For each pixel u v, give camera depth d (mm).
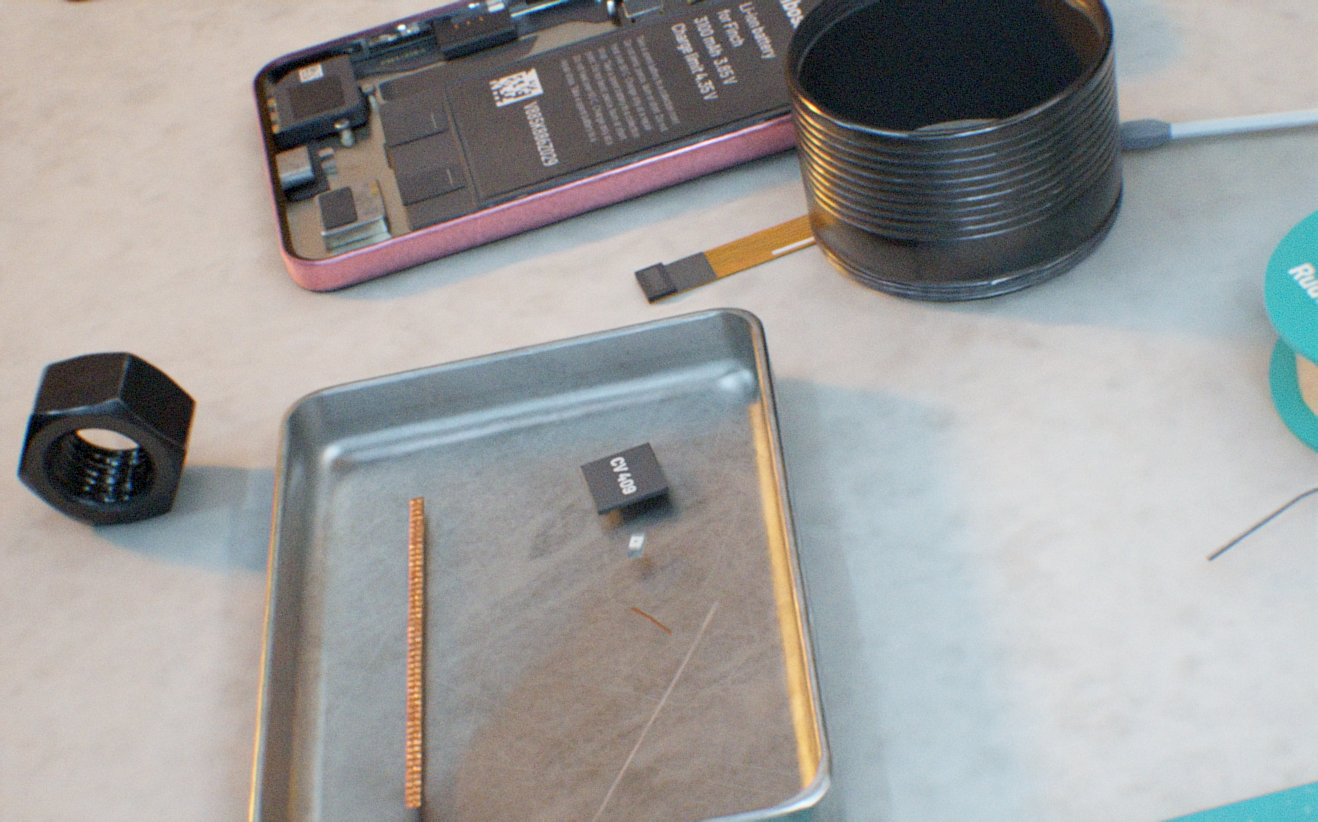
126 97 478
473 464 372
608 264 407
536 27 463
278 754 325
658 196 418
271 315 415
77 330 423
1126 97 413
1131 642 322
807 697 308
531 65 445
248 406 397
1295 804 294
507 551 356
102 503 378
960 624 331
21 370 417
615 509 355
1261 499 337
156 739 345
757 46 434
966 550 341
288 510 357
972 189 364
